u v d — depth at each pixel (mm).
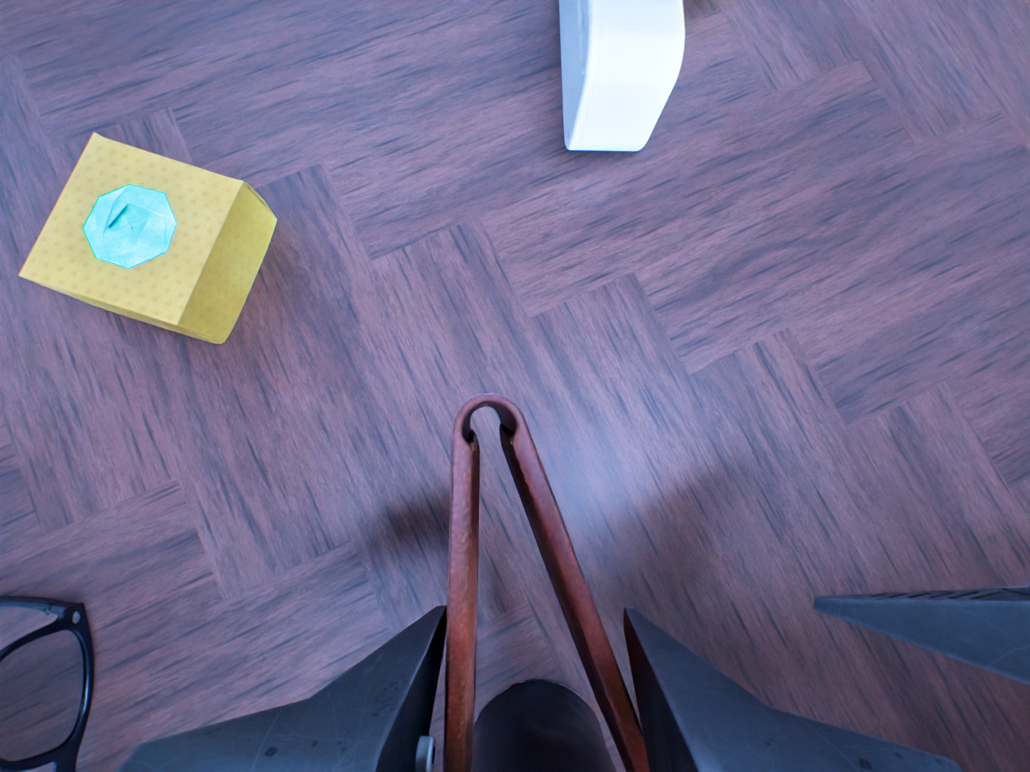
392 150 276
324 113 277
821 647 244
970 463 264
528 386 258
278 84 278
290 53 282
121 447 242
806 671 242
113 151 227
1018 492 263
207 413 247
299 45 283
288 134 274
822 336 271
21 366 245
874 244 282
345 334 257
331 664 231
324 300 259
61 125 267
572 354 262
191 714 225
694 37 298
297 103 277
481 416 254
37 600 221
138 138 268
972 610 100
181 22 281
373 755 71
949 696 244
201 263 221
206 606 232
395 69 284
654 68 216
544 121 284
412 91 282
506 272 267
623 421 258
